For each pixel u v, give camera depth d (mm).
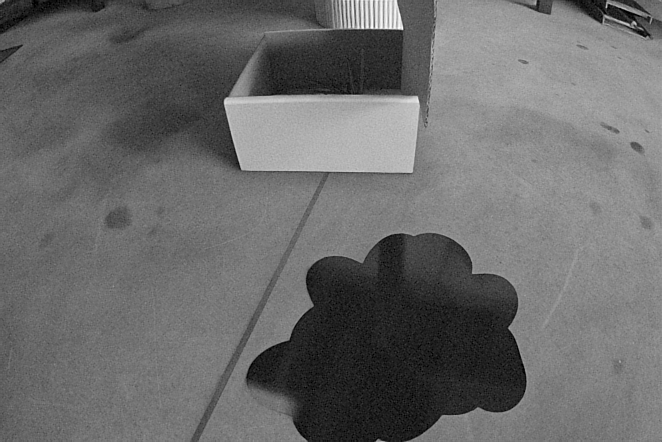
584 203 406
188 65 750
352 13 756
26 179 519
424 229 403
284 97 412
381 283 359
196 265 386
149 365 300
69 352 302
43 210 460
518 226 393
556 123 530
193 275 377
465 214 413
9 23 1846
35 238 419
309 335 324
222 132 557
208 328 331
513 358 284
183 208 448
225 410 272
